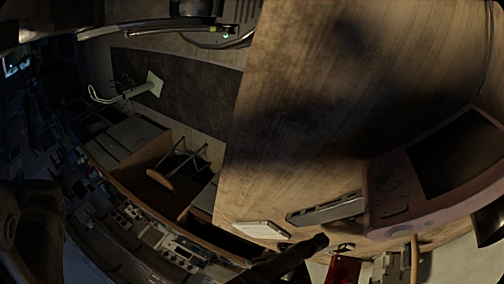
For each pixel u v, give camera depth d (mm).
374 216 59
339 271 182
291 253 94
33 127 1351
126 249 817
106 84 1517
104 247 858
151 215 843
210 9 424
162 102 1269
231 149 139
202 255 730
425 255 125
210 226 981
